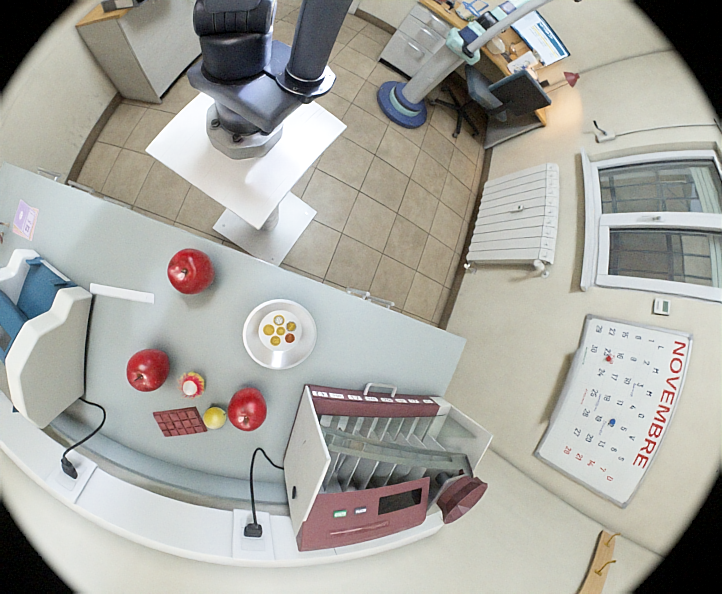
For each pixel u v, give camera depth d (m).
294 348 0.402
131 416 0.286
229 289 0.353
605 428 0.459
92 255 0.235
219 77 0.169
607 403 0.500
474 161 1.707
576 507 0.373
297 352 0.395
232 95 0.190
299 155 0.399
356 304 0.448
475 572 0.221
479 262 1.474
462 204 1.688
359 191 1.338
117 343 0.273
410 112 1.296
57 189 0.160
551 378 0.816
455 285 1.696
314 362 0.429
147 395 0.303
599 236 0.753
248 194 0.374
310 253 1.273
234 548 0.191
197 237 0.320
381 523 0.269
